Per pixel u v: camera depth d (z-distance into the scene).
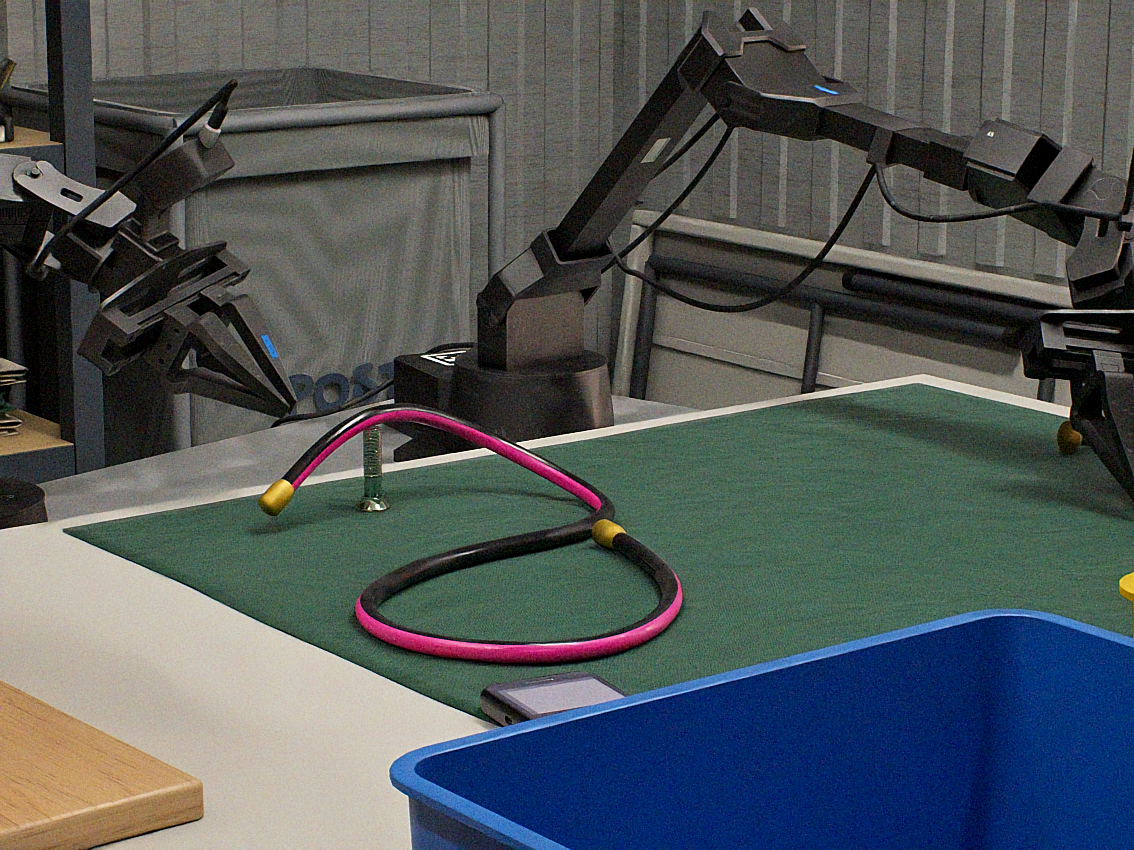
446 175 3.239
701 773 1.043
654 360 3.937
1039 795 1.139
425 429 2.275
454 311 3.282
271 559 1.577
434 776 0.964
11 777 1.175
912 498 1.727
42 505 1.749
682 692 1.032
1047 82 3.320
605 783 1.014
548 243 2.115
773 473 1.789
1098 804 1.114
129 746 1.214
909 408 1.982
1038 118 3.347
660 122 2.031
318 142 3.101
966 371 3.462
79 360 2.892
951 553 1.600
